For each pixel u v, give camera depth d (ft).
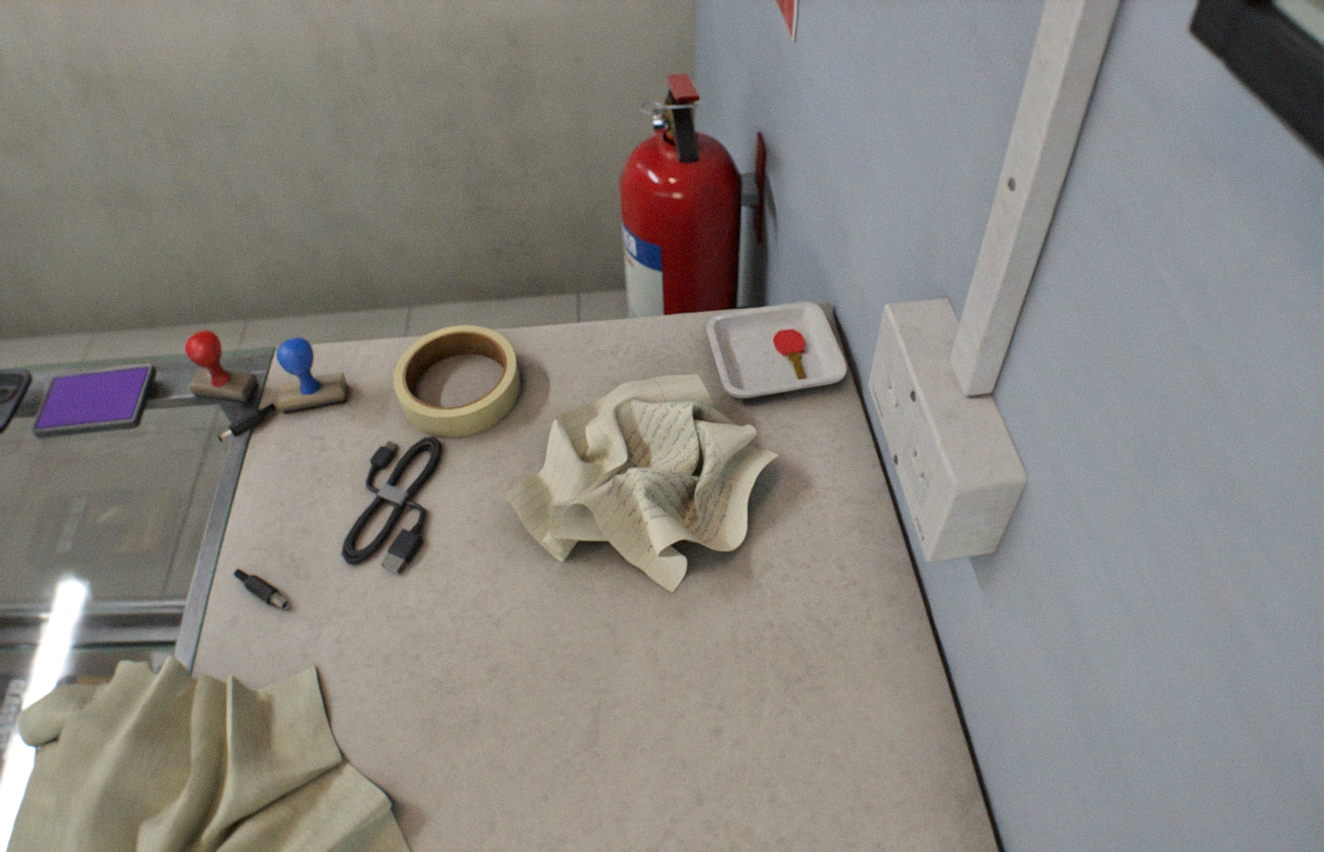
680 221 3.247
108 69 5.030
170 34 4.965
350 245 6.268
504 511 1.903
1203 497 0.859
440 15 5.208
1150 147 0.913
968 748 1.546
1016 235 1.157
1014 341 1.299
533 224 6.398
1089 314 1.074
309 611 1.701
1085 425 1.101
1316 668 0.693
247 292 6.408
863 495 1.961
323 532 1.840
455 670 1.631
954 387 1.406
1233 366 0.803
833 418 2.122
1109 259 1.017
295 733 1.496
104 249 5.923
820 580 1.803
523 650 1.669
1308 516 0.706
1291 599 0.728
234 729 1.436
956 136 1.458
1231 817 0.806
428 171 5.950
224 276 6.271
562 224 6.438
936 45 1.508
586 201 6.330
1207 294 0.836
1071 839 1.169
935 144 1.559
